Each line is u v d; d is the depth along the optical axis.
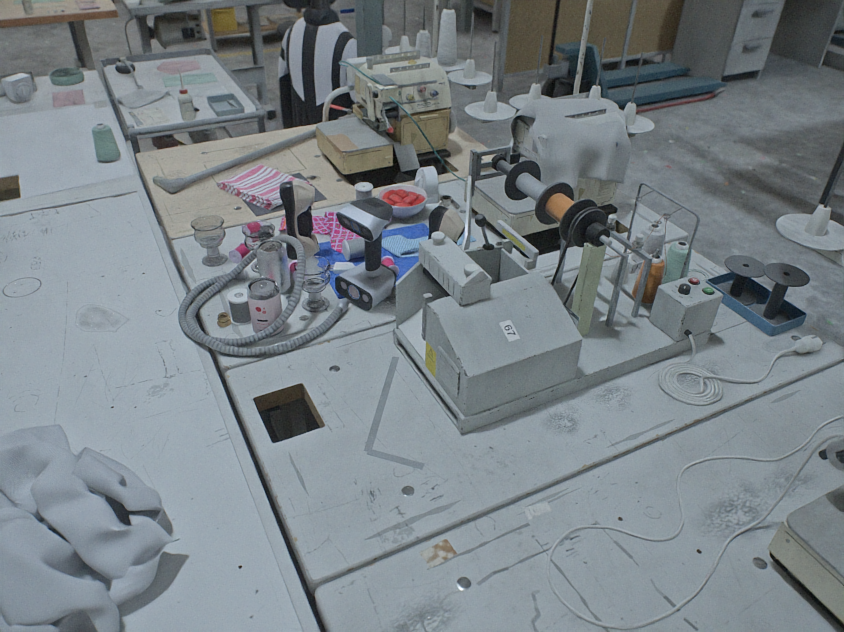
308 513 1.076
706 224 3.468
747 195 3.739
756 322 1.480
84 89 2.633
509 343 1.192
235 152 2.165
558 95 4.628
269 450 1.178
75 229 1.785
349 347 1.404
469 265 1.201
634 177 3.892
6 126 2.322
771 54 5.919
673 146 4.261
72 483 0.990
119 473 1.048
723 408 1.285
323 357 1.377
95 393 1.298
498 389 1.198
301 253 1.440
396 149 2.053
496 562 1.013
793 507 1.104
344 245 1.645
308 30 3.297
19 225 1.796
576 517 1.080
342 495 1.105
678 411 1.274
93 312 1.501
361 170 1.995
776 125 4.582
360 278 1.503
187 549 1.033
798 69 5.590
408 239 1.731
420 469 1.151
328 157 2.064
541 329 1.221
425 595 0.968
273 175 2.001
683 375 1.356
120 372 1.347
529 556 1.021
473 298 1.211
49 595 0.874
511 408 1.242
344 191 1.964
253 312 1.387
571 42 4.613
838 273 3.124
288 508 1.082
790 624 0.945
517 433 1.222
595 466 1.173
